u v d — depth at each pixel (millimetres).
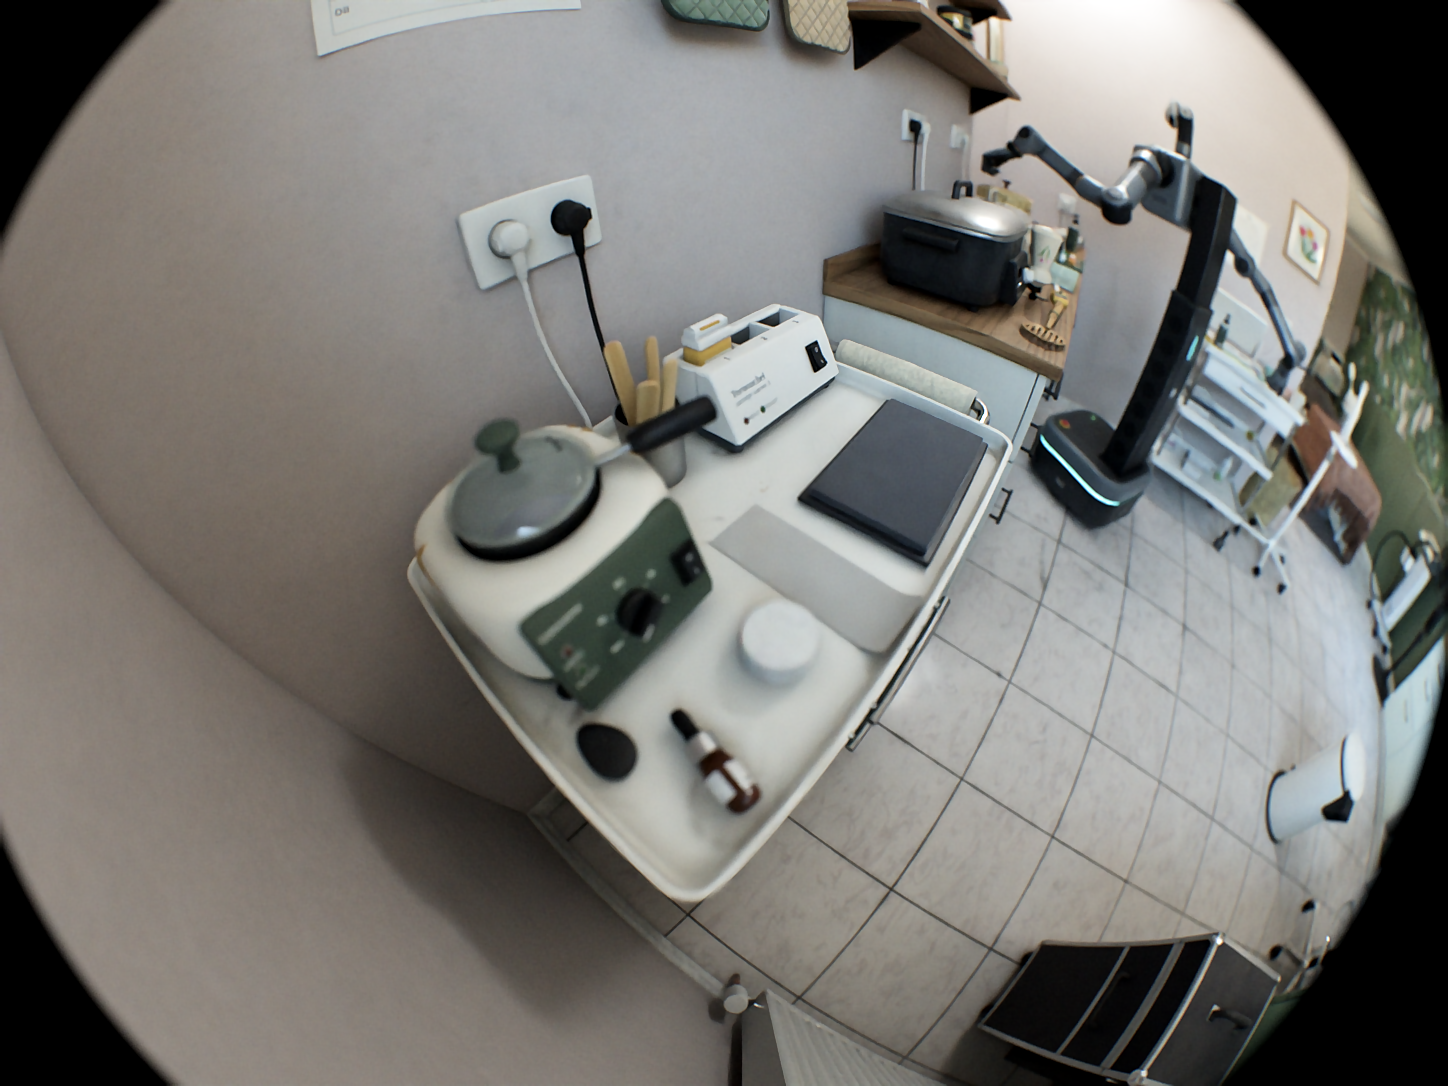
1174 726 857
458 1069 134
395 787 476
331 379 309
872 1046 543
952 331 686
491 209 329
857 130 628
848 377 575
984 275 627
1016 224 605
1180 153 477
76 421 109
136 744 113
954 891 767
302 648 385
